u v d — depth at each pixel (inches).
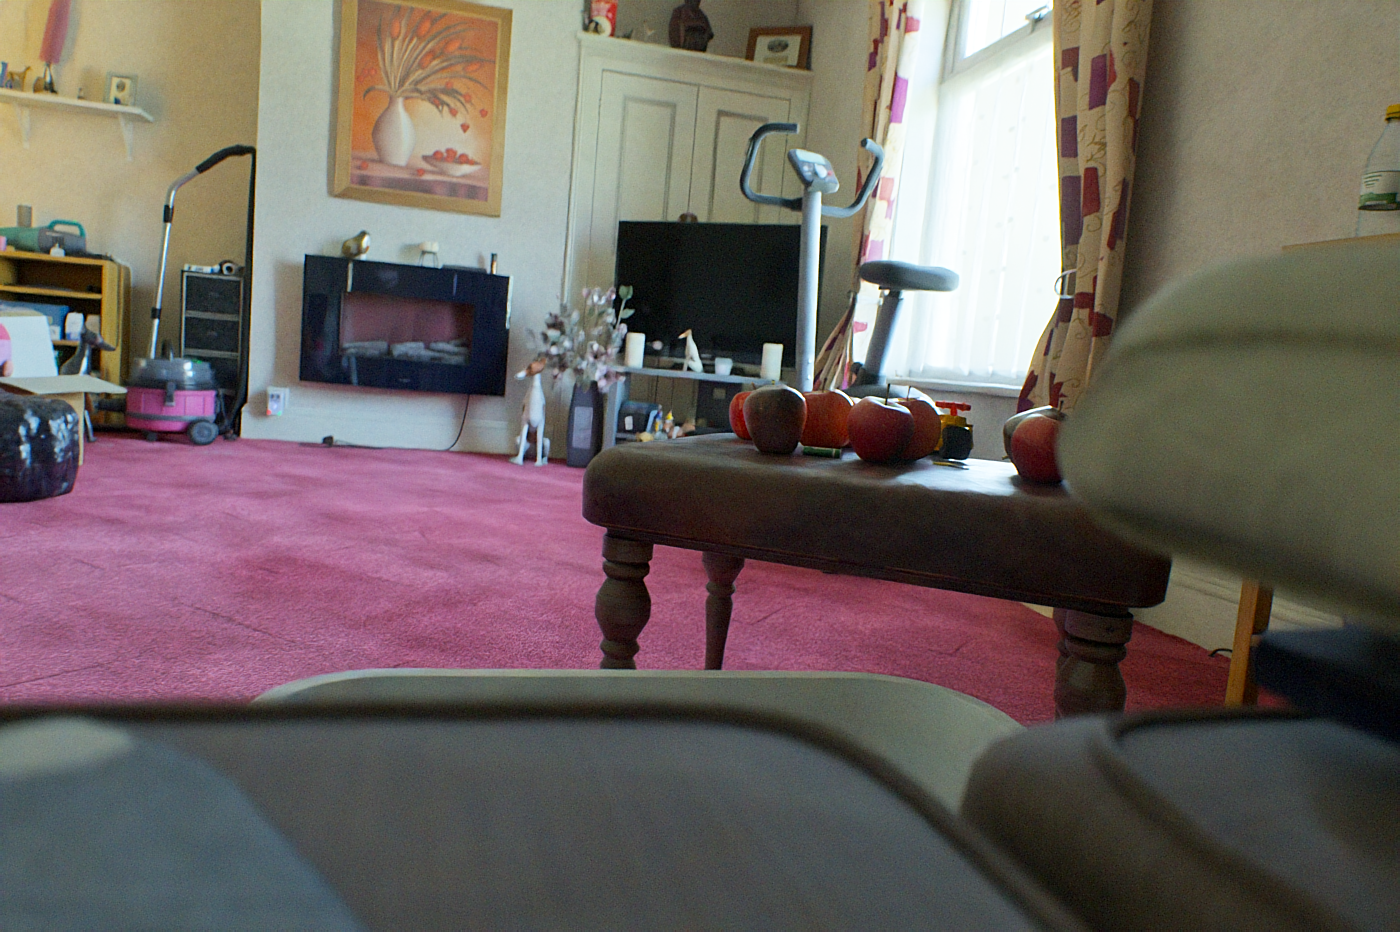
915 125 149.37
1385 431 7.03
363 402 180.46
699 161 189.53
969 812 11.51
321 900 5.86
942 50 148.91
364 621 70.38
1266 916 7.91
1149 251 94.39
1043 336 102.56
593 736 9.51
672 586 89.82
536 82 180.79
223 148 182.19
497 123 179.20
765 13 203.31
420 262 179.81
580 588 85.94
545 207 183.96
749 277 168.08
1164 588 35.27
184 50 178.72
